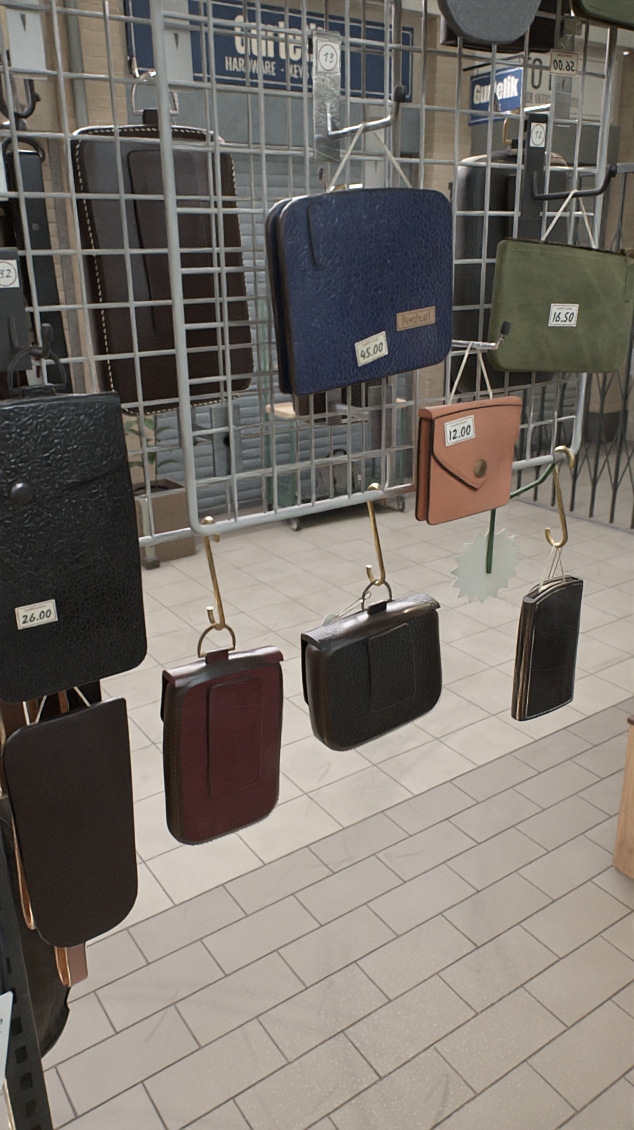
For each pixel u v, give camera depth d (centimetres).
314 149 44.8
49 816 53.4
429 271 45.9
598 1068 195.7
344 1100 189.4
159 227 49.6
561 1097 189.2
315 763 314.4
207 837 60.1
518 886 251.8
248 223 567.8
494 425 51.9
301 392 43.2
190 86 40.5
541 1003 213.0
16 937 53.6
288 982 220.3
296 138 561.3
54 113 475.4
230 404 46.1
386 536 562.2
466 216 56.1
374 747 323.7
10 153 44.8
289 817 284.6
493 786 298.9
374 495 53.7
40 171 45.5
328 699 63.0
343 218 41.9
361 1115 186.0
